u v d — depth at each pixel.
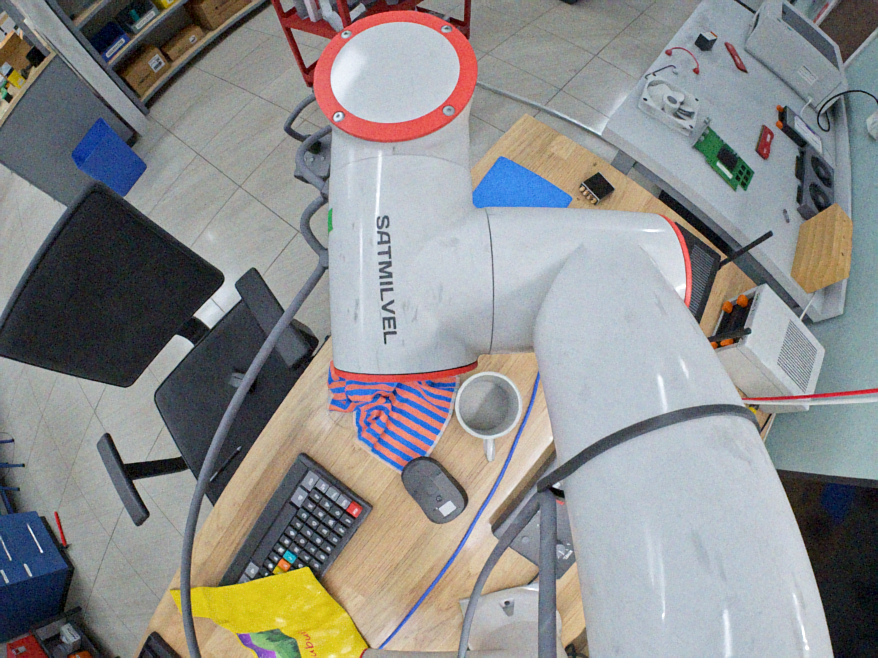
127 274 0.514
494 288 0.159
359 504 0.480
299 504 0.465
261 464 0.506
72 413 1.197
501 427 0.475
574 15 1.728
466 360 0.179
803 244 0.510
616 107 1.548
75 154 1.119
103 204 0.390
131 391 1.235
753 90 0.629
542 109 1.513
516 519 0.146
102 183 0.375
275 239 1.376
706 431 0.086
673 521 0.075
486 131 1.490
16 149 0.783
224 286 1.335
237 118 1.525
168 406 0.785
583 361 0.125
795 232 0.541
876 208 0.438
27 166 0.901
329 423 0.522
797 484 0.275
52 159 1.037
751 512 0.067
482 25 1.671
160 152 1.498
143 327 0.626
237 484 0.498
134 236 0.479
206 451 0.763
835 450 0.360
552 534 0.110
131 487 0.552
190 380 0.792
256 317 0.626
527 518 0.139
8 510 0.920
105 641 0.922
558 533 0.458
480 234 0.162
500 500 0.503
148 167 1.479
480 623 0.416
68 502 1.094
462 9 1.710
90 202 0.367
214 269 0.709
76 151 1.117
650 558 0.074
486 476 0.510
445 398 0.513
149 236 0.509
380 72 0.143
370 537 0.488
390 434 0.518
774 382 0.440
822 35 0.558
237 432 0.780
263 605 0.423
